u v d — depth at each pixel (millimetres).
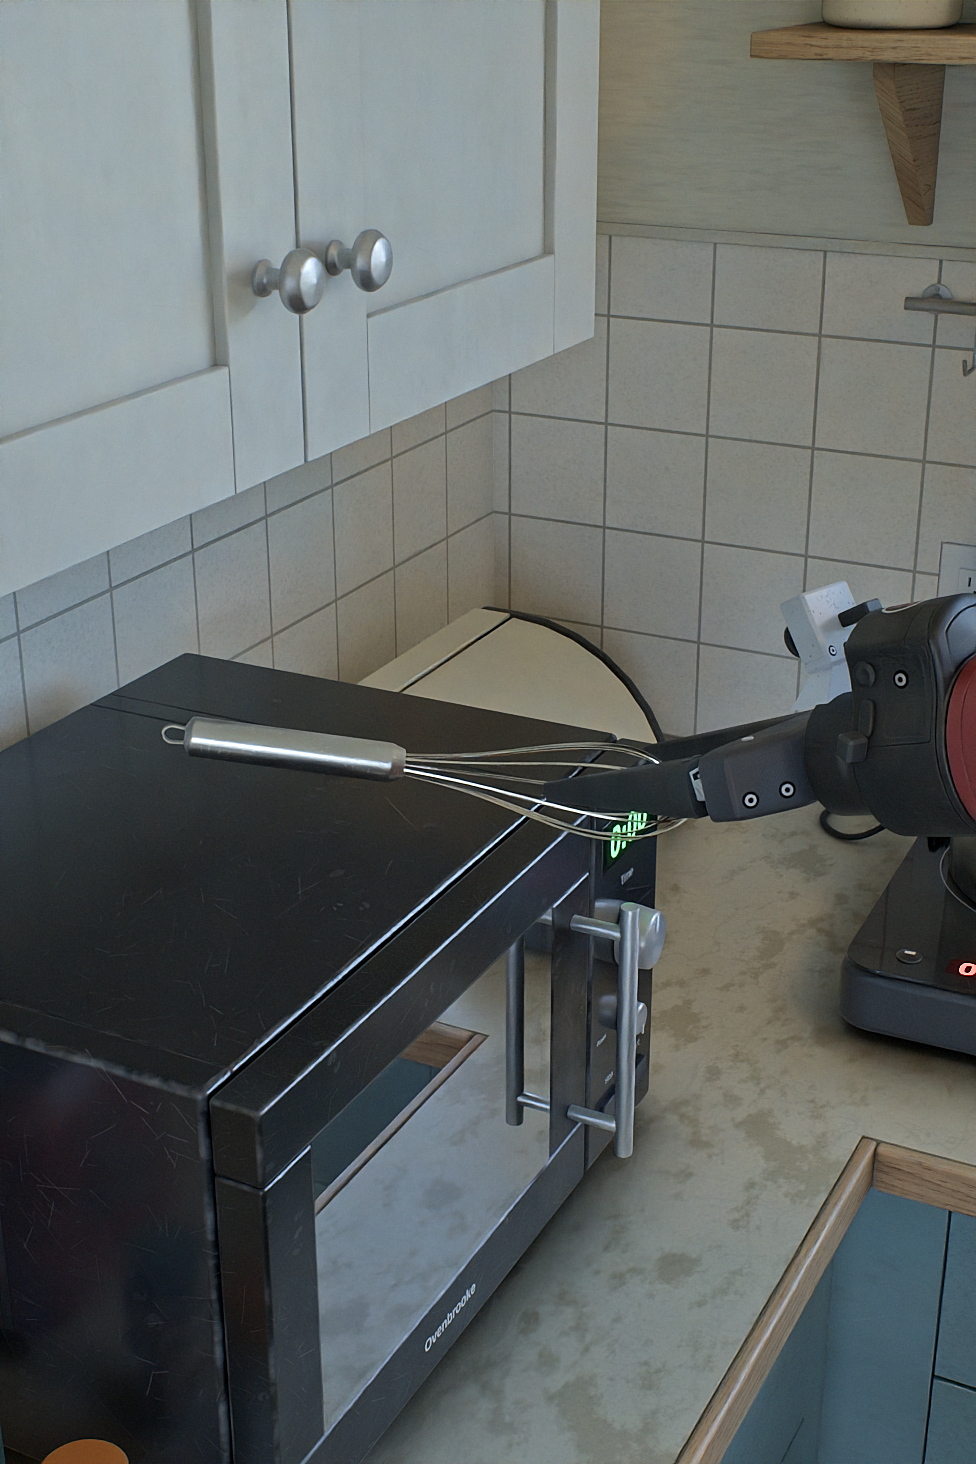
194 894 1107
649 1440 1115
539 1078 1239
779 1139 1386
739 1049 1496
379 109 1134
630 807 961
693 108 1823
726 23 1782
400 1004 1022
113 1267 994
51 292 905
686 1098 1434
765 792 907
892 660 860
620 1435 1118
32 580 916
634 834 1290
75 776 1258
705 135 1826
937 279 1771
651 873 1336
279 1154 933
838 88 1756
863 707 872
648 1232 1289
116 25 913
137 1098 942
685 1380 1160
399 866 1139
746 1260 1263
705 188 1844
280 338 1068
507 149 1285
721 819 913
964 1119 1409
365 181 1134
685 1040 1508
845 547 1900
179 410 997
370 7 1107
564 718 1754
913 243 1774
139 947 1051
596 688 1816
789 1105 1426
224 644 1649
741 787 906
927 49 1518
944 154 1734
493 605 2105
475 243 1268
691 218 1860
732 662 1999
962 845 1578
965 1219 1398
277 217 1046
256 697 1383
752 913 1697
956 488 1830
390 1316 1099
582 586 2048
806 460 1888
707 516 1955
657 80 1829
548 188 1344
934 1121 1407
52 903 1097
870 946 1510
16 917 1082
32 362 902
